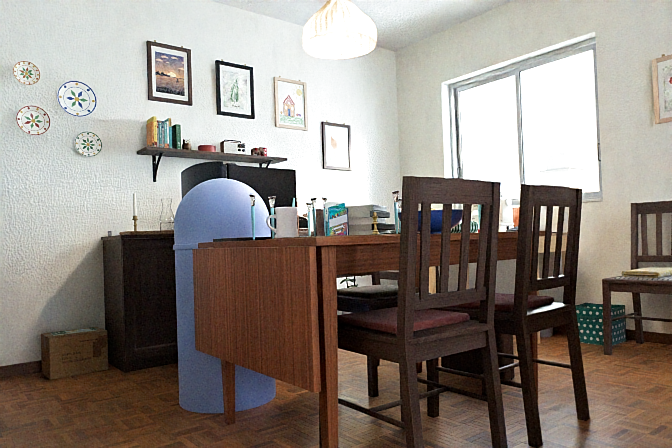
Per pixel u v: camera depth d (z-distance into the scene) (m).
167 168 3.720
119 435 2.053
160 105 3.705
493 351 1.690
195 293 2.137
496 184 1.662
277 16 4.297
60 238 3.277
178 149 3.549
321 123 4.593
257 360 1.737
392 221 5.096
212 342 2.015
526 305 1.844
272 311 1.656
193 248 2.297
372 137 4.971
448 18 4.457
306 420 2.149
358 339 1.652
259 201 2.455
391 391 2.512
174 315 3.248
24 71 3.182
